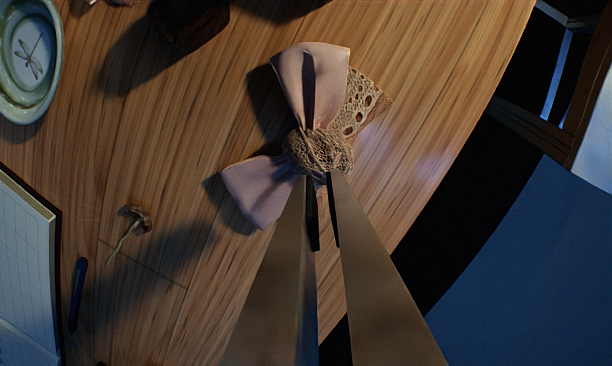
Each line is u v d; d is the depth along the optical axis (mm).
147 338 273
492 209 1192
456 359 1523
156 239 227
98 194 219
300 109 170
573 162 305
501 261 1277
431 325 1435
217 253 225
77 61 183
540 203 1164
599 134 286
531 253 1251
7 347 327
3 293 276
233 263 227
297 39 171
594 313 1364
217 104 188
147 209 218
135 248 233
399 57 169
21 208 220
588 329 1413
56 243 241
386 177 194
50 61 175
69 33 176
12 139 211
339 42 169
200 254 227
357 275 75
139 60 181
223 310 246
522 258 1264
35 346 315
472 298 1360
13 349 326
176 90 186
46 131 205
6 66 177
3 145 214
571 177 1106
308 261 99
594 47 285
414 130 183
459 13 155
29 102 185
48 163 215
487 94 170
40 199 225
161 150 201
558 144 350
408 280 1343
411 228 1253
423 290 1357
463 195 1184
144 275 242
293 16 166
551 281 1299
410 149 187
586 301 1335
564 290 1315
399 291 67
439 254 1285
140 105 192
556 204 1157
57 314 284
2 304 286
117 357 298
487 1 150
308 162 166
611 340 1436
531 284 1312
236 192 192
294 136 170
